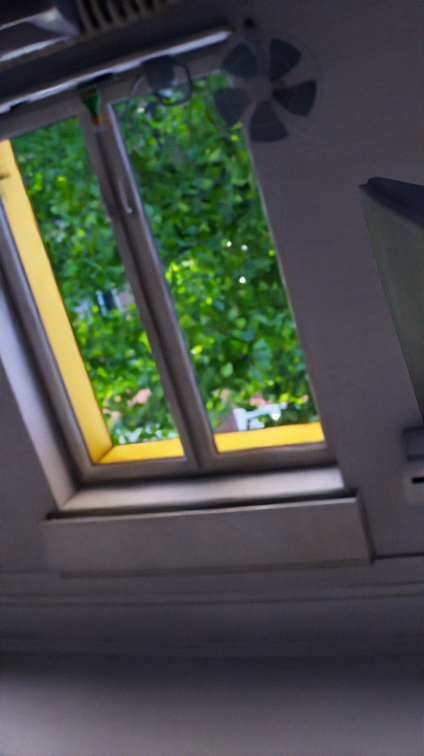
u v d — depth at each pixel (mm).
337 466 3829
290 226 3218
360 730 3272
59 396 4184
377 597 3795
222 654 4003
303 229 3207
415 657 3600
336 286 3260
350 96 2937
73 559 4179
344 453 3556
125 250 3730
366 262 3181
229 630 4082
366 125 2963
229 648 4004
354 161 3034
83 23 2988
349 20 2821
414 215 66
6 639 4566
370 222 88
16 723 3885
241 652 3969
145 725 3655
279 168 3135
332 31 2857
